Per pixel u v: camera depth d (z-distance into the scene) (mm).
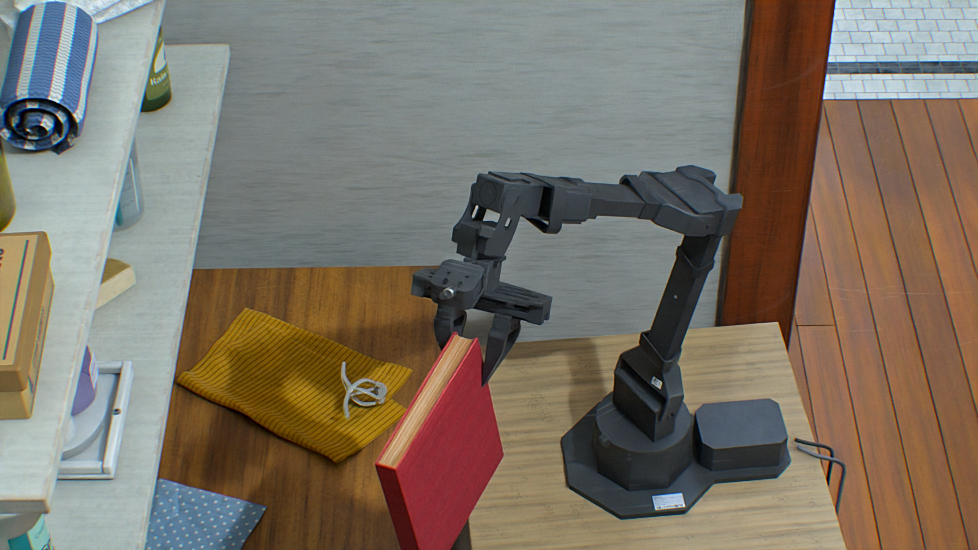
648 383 2277
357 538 2245
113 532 1732
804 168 2573
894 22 4543
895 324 3737
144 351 1915
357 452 2351
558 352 2541
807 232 3954
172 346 1920
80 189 1632
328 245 2698
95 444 1804
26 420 1421
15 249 1481
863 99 4309
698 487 2341
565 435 2412
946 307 3772
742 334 2562
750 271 2711
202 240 2690
